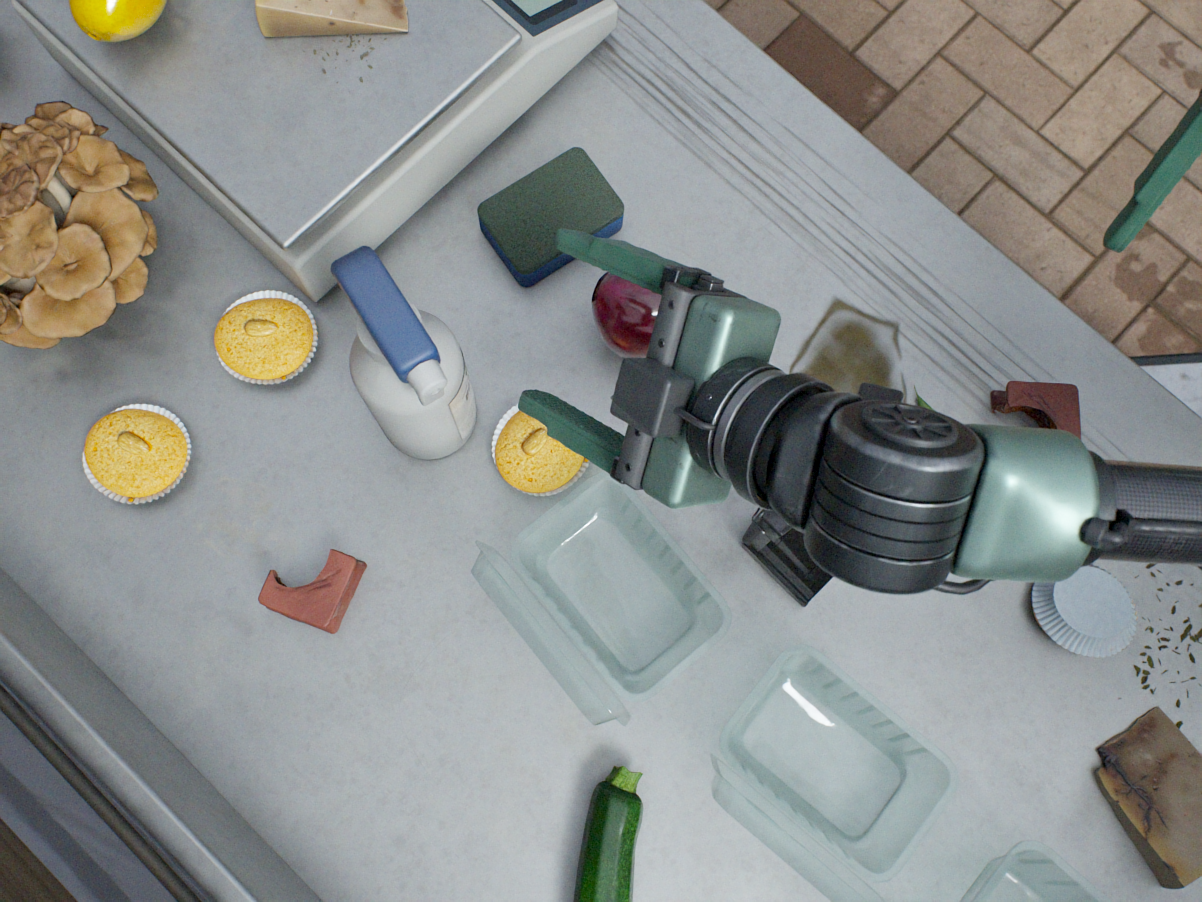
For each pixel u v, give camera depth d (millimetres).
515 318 820
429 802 740
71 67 799
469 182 843
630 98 864
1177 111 1901
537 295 824
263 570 771
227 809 720
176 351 804
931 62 1909
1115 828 753
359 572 767
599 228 806
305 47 754
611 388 810
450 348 671
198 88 744
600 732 754
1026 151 1874
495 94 782
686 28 880
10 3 862
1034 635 781
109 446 768
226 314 796
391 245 829
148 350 803
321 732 748
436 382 568
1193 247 1845
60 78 849
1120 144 1883
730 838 742
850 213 849
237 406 796
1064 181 1863
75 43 748
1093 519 476
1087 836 751
